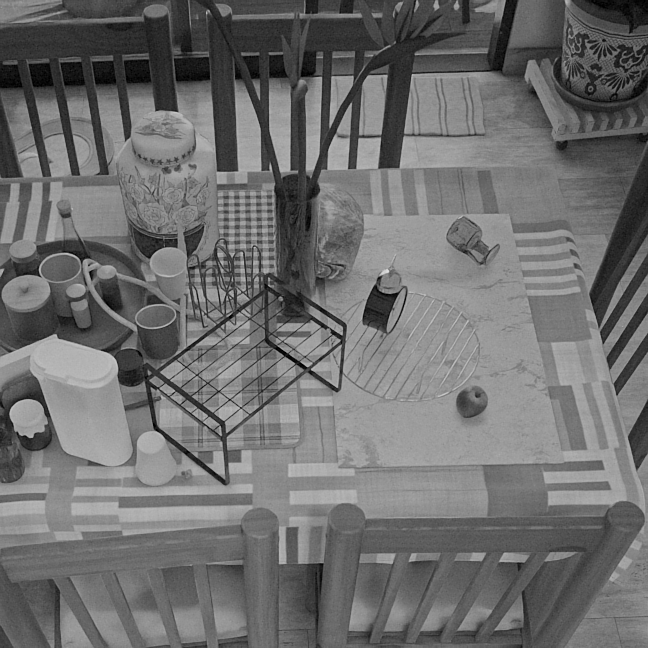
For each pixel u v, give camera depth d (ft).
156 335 5.997
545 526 4.598
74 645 6.254
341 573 4.883
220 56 6.944
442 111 11.490
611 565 4.811
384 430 5.908
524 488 5.669
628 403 9.216
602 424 5.913
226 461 5.496
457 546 4.747
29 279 6.087
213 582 6.381
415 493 5.643
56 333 6.283
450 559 4.931
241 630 6.305
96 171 9.045
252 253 6.228
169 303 6.421
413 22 4.750
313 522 5.698
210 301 6.420
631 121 10.811
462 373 6.131
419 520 4.623
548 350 6.232
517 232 6.794
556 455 5.796
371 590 6.334
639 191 6.514
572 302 6.434
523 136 11.257
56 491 5.718
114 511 5.638
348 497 5.641
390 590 5.377
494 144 11.189
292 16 6.772
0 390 5.706
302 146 5.110
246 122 11.453
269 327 6.365
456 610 5.770
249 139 11.291
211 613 5.590
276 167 5.493
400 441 5.864
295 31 4.325
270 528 4.549
